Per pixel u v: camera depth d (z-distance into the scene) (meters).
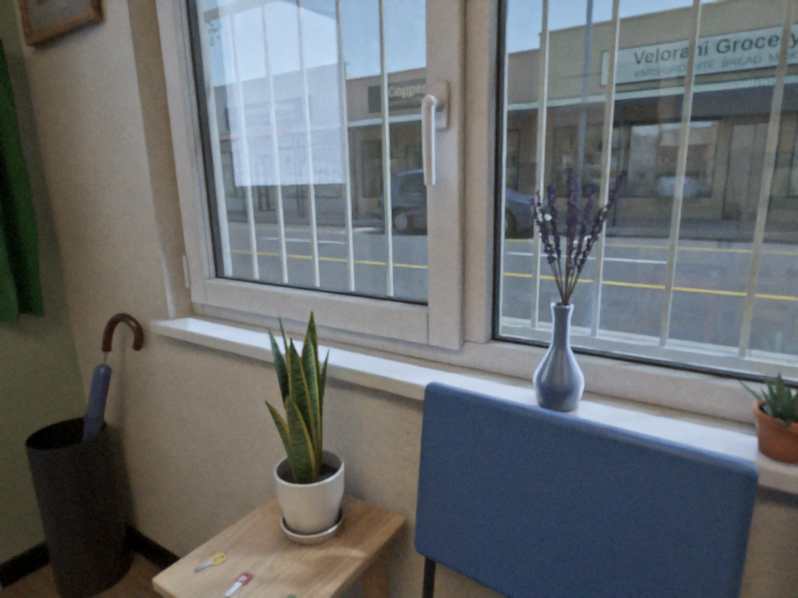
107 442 1.484
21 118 1.437
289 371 0.809
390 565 1.024
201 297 1.263
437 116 0.799
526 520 0.682
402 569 1.007
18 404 1.510
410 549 0.983
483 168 0.809
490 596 0.898
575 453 0.637
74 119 1.343
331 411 1.026
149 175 1.206
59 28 1.240
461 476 0.739
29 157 1.464
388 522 0.917
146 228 1.260
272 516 0.941
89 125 1.308
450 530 0.756
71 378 1.626
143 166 1.212
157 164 1.216
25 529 1.562
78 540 1.432
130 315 1.350
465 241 0.853
